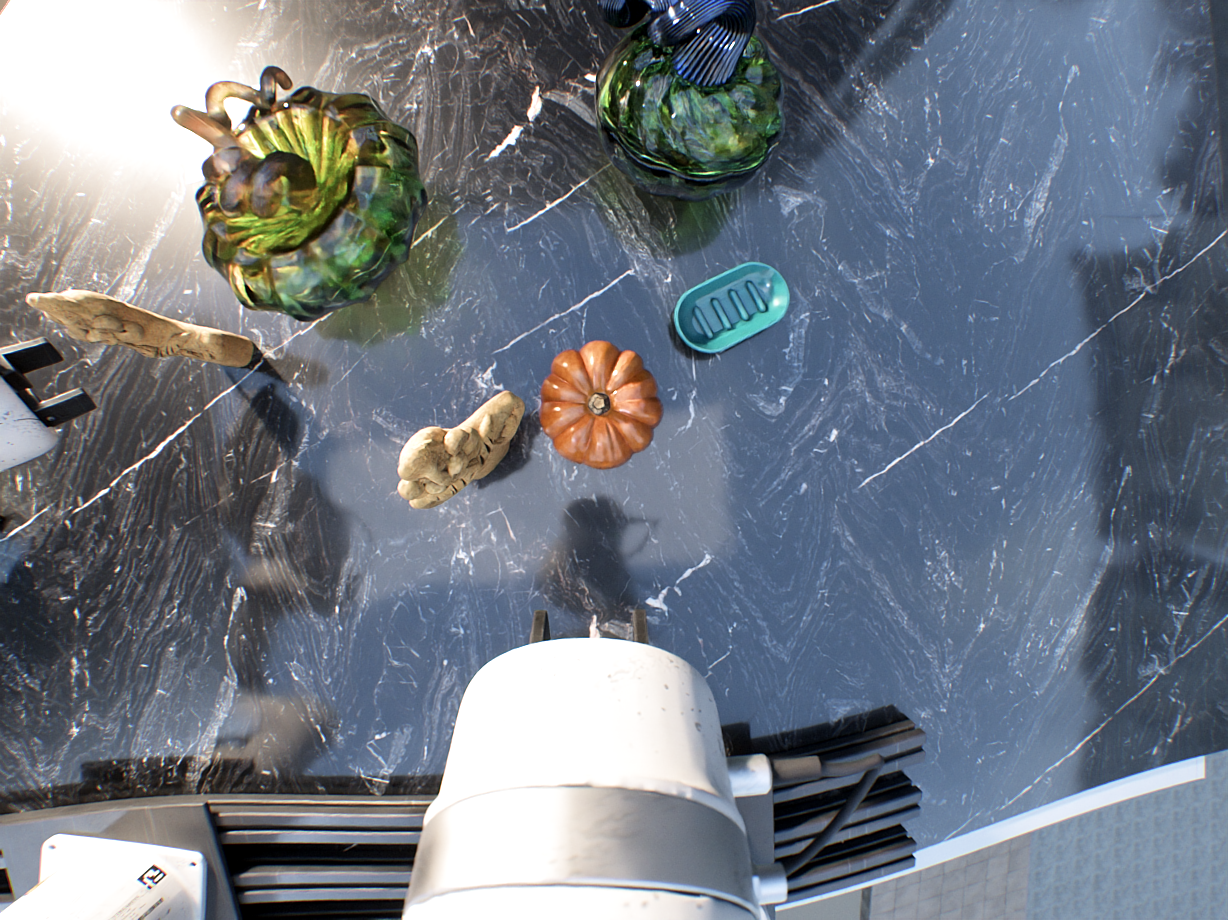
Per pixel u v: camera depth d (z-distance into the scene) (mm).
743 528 403
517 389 386
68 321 221
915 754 393
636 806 93
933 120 403
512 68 374
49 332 351
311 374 373
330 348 374
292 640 380
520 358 386
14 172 344
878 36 396
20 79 341
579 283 386
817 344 402
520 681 135
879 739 408
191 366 364
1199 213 430
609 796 93
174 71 350
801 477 405
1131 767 452
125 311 242
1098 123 417
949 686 425
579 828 87
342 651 384
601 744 117
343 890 361
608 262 387
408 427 381
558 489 392
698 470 399
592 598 397
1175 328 433
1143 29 417
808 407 403
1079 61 413
